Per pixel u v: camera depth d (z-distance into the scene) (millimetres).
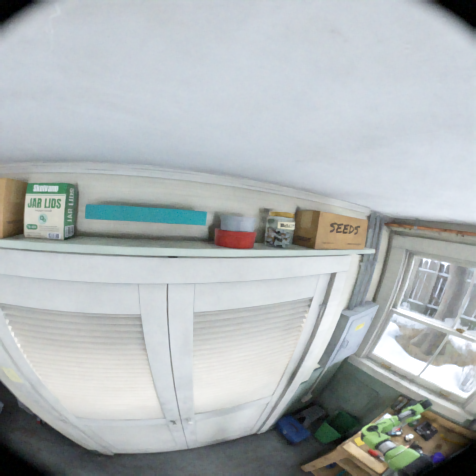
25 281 340
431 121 95
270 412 915
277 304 680
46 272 352
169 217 371
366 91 94
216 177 498
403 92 77
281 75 100
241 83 116
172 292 519
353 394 986
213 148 294
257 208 579
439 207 427
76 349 418
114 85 106
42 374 351
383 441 204
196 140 259
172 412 586
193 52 77
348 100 114
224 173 482
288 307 710
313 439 815
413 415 283
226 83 117
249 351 689
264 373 766
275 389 832
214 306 578
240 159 347
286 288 681
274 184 558
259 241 600
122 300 465
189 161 382
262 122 188
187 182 488
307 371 902
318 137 205
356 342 1027
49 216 298
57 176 349
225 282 580
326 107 134
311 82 102
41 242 269
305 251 516
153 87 119
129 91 120
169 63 88
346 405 984
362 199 602
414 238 920
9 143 164
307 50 67
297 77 99
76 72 74
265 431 994
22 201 298
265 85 116
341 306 861
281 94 127
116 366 476
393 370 832
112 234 434
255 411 845
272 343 723
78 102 120
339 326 939
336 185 462
